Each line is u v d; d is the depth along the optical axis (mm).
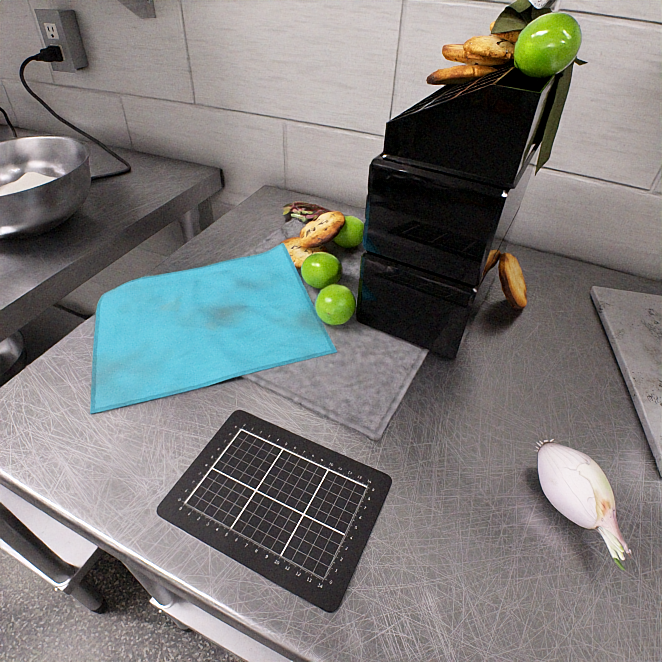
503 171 377
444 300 476
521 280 617
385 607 334
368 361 522
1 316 568
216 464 419
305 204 752
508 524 384
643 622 325
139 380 494
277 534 372
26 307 599
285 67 729
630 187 622
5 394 475
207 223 1038
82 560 938
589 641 316
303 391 486
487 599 339
